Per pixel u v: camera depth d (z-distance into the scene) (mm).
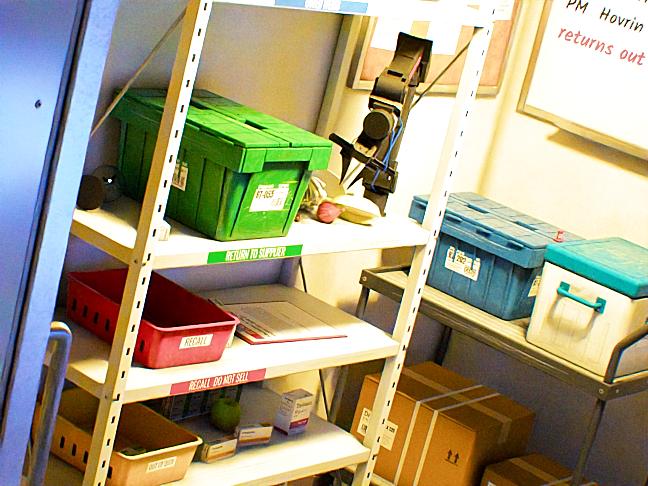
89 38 1424
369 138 3558
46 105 1412
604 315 3839
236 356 3511
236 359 3492
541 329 3963
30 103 1397
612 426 4447
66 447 3442
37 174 1432
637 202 4373
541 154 4573
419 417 4246
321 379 4073
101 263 3610
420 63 3739
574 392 4526
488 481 4182
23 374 1507
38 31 1375
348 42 3950
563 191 4529
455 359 4797
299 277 4192
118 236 3156
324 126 4005
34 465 1598
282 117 3915
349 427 4628
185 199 3332
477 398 4382
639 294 3796
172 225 3326
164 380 3268
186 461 3489
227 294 3926
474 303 4187
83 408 3643
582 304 3879
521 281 4094
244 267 4005
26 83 1385
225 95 3730
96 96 1456
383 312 4552
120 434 3645
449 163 3760
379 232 3683
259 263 4045
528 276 4110
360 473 3968
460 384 4468
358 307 4268
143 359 3314
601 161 4444
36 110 1405
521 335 4043
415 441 4258
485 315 4143
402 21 4120
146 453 3359
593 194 4465
